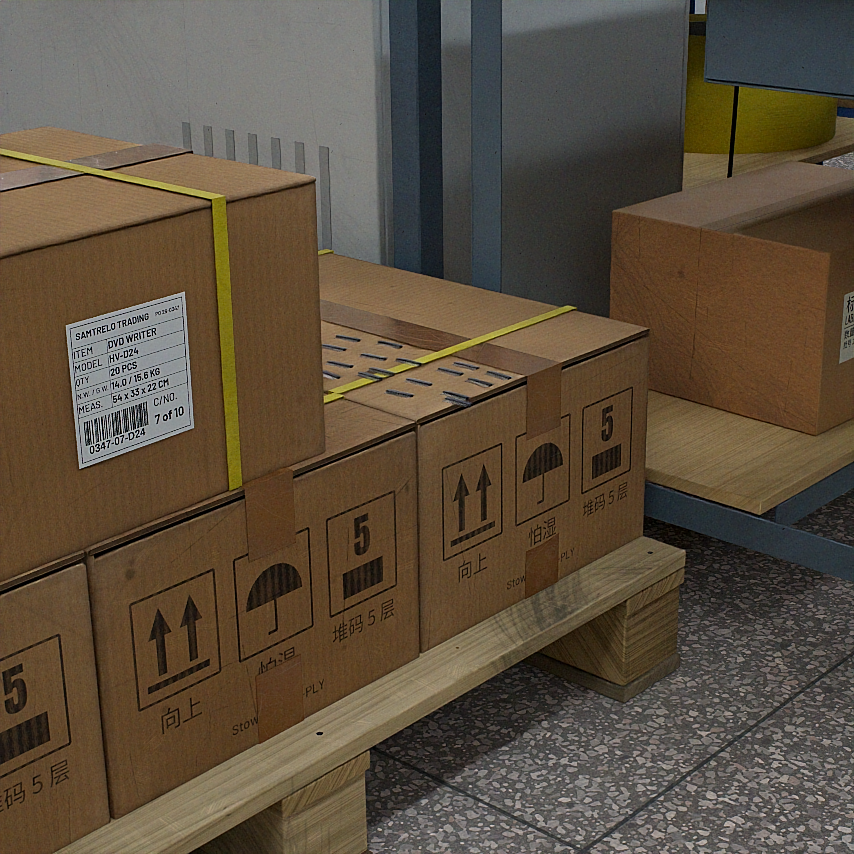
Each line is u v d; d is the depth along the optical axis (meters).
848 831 1.397
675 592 1.624
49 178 1.209
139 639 1.176
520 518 1.485
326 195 1.890
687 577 1.852
